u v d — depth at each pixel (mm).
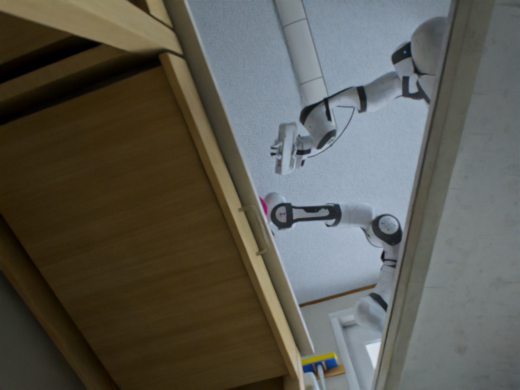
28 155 552
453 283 562
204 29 2083
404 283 535
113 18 324
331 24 2043
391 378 595
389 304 590
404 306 538
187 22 582
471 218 519
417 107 2135
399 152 2209
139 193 575
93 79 576
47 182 568
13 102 540
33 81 495
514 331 598
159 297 652
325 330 2172
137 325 677
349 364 1854
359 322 984
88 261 624
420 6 1997
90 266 628
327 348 2024
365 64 2090
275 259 751
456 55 412
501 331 598
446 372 634
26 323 668
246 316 668
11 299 653
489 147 479
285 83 2137
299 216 1110
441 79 447
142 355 706
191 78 597
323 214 1114
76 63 486
